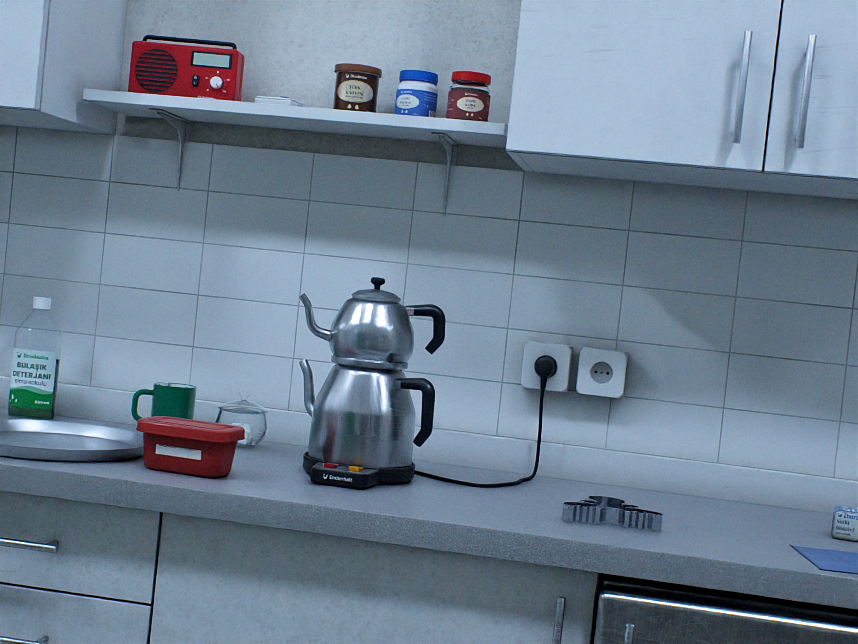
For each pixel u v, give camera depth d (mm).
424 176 2419
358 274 2443
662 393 2349
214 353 2493
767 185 2197
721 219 2328
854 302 2291
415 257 2424
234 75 2365
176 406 2364
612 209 2361
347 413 2064
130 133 2525
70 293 2542
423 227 2421
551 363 2318
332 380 2104
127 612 1926
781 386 2314
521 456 2376
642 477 2339
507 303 2396
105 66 2453
